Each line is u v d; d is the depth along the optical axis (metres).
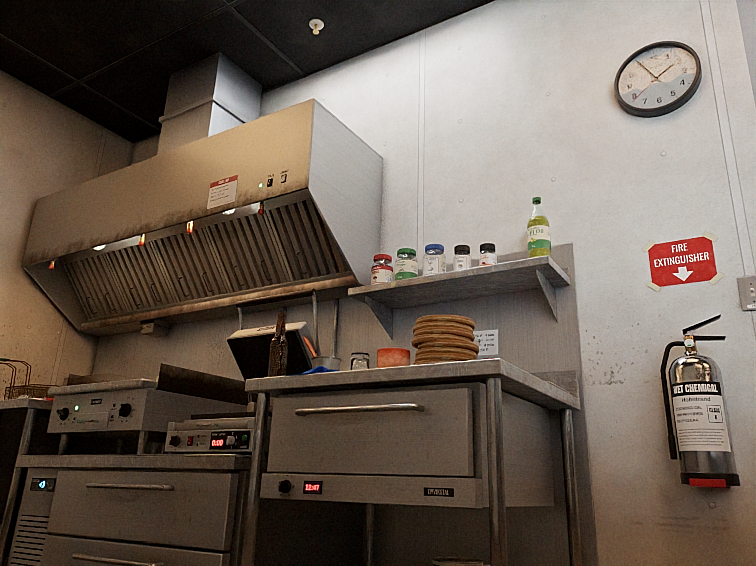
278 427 1.875
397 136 2.990
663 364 1.956
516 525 2.153
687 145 2.229
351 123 3.187
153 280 3.360
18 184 3.534
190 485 1.979
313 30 3.067
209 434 2.166
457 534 2.254
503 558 1.424
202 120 3.214
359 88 3.232
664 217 2.196
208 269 3.127
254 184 2.591
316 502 2.204
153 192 2.976
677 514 1.912
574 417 2.154
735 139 2.148
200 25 3.139
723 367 1.962
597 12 2.594
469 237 2.603
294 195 2.719
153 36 3.230
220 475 1.923
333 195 2.571
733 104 2.186
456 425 1.567
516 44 2.770
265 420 1.941
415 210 2.799
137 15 3.090
